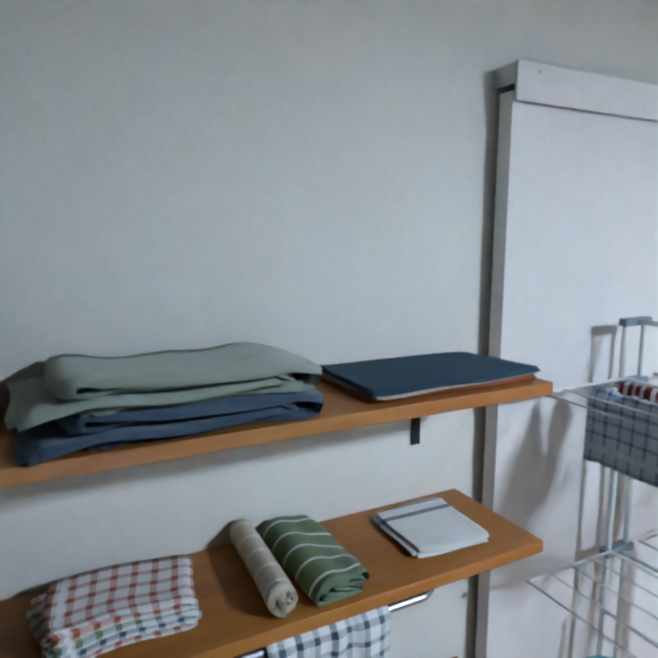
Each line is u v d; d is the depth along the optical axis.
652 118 1.375
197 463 1.050
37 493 0.933
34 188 0.871
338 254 1.123
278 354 0.879
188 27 0.940
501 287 1.261
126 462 0.724
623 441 1.182
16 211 0.864
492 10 1.210
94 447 0.718
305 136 1.058
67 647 0.778
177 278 0.988
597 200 1.351
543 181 1.265
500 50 1.233
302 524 1.110
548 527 1.433
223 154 0.994
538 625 1.468
